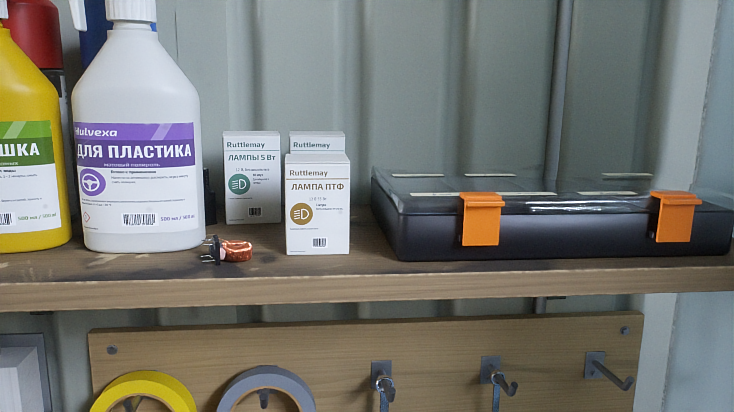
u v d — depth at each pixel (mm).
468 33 642
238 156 542
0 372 603
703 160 701
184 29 599
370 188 660
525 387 719
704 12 661
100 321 656
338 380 686
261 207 557
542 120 673
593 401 735
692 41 667
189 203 463
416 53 633
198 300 413
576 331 710
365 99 642
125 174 444
